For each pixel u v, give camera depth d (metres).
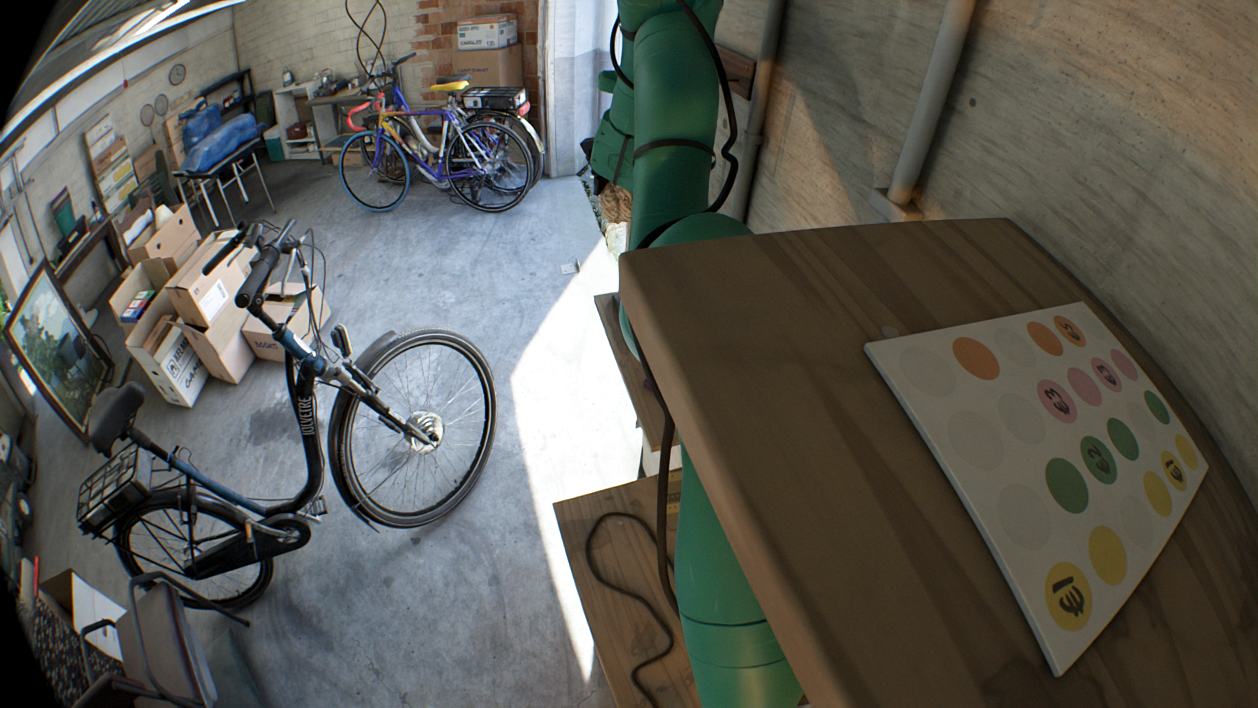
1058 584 0.090
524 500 1.592
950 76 0.260
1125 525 0.103
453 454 1.668
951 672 0.079
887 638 0.085
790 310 0.159
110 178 1.407
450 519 1.479
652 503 0.749
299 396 0.909
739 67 0.515
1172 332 0.168
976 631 0.086
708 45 0.314
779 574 0.096
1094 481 0.115
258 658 0.852
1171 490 0.113
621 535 0.701
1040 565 0.095
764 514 0.106
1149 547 0.096
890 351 0.146
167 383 1.277
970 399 0.136
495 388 1.613
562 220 2.923
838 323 0.158
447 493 1.548
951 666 0.080
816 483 0.113
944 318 0.169
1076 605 0.085
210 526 1.103
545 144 3.149
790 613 0.091
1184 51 0.108
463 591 1.306
